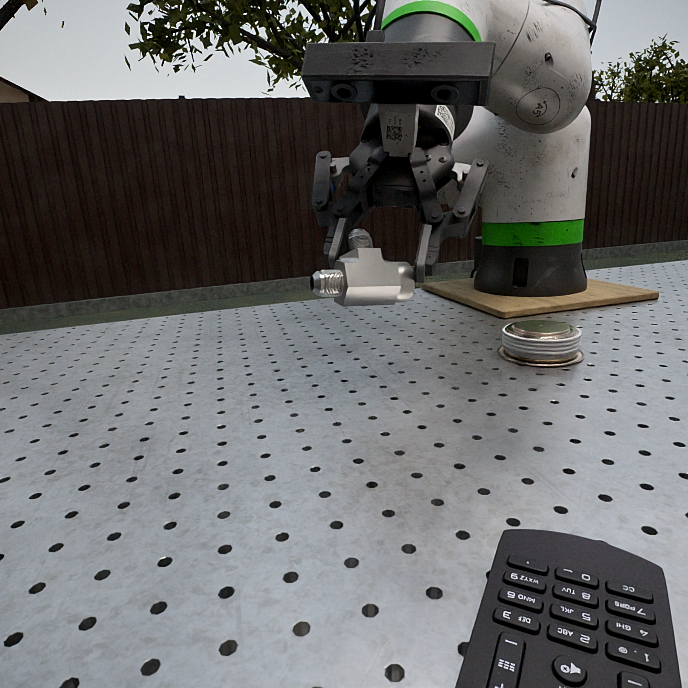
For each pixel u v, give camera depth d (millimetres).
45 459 285
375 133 377
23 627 164
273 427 311
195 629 161
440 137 365
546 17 434
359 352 457
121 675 145
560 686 112
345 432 298
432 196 338
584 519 203
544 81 448
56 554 201
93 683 143
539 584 142
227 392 376
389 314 605
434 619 159
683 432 270
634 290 611
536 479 235
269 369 425
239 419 326
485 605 137
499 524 204
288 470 258
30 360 500
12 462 283
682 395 318
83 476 263
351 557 191
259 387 383
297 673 143
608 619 128
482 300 605
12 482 261
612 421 289
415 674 141
